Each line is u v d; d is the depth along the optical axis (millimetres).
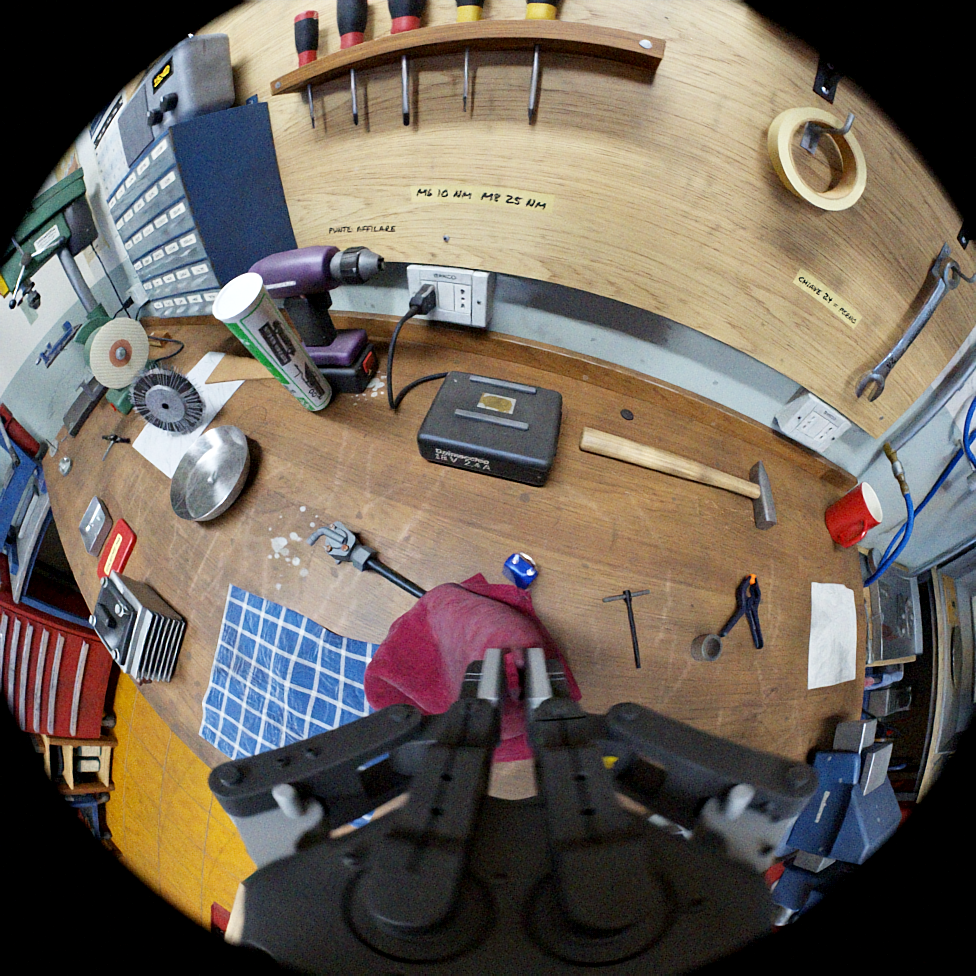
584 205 242
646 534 337
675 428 426
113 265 385
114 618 152
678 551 327
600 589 303
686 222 216
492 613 173
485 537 328
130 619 160
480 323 410
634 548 328
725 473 364
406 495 348
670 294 292
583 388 453
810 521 353
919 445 222
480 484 360
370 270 279
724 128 112
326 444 378
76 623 416
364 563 282
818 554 322
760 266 212
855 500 287
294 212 298
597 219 251
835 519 327
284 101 139
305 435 384
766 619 278
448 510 341
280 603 272
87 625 477
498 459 327
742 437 422
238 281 184
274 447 372
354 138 204
